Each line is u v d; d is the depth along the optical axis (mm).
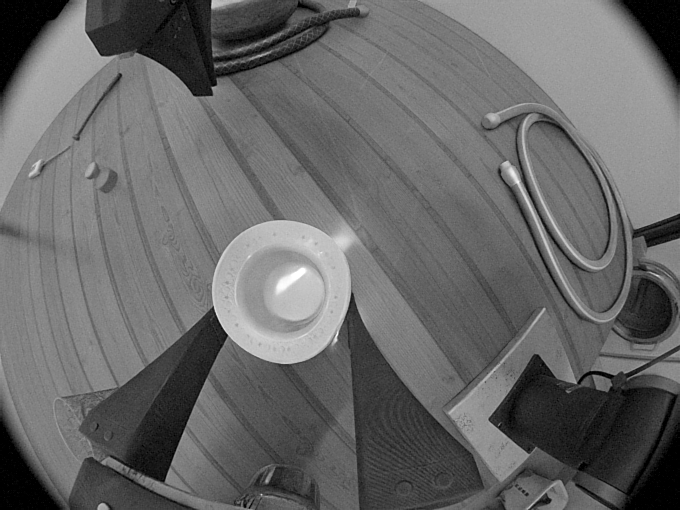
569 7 102
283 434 162
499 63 263
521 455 145
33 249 177
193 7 76
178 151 208
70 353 156
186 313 178
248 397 167
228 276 128
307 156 208
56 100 209
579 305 176
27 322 152
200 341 105
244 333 127
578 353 178
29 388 125
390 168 208
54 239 183
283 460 156
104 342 165
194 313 178
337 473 155
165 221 193
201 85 149
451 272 192
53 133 226
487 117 211
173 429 67
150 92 230
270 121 216
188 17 76
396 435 57
